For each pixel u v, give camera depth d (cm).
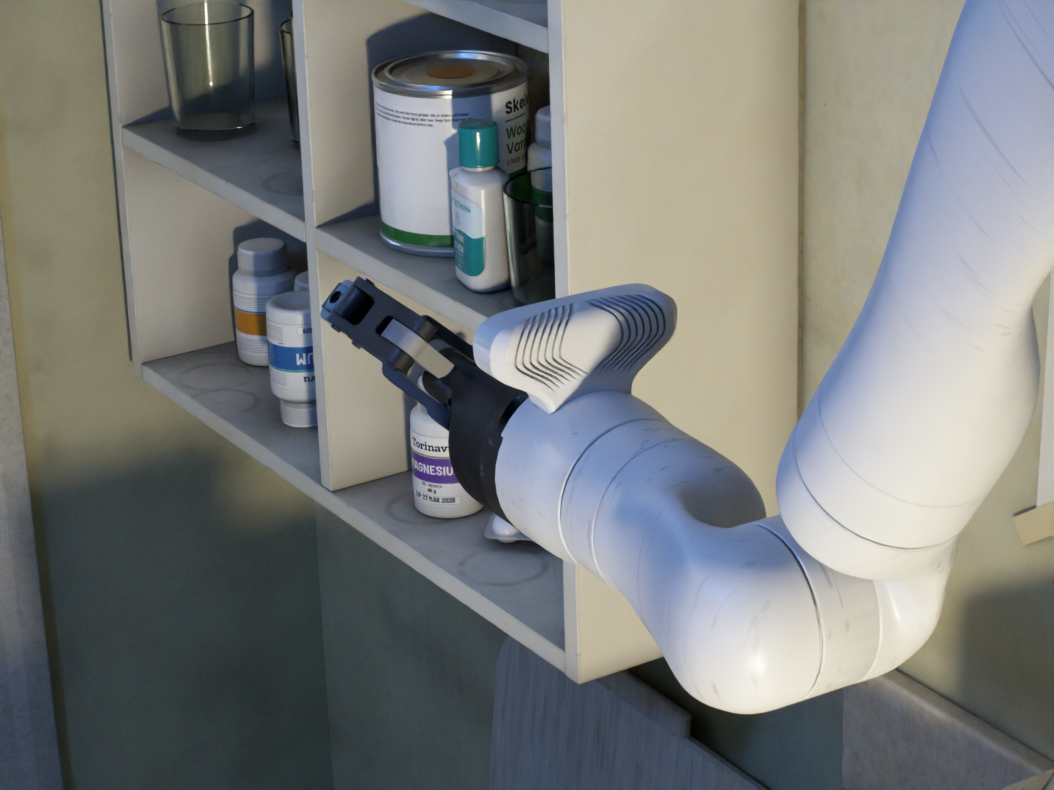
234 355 223.5
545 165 177.8
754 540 98.7
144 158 217.0
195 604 238.8
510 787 213.0
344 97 187.0
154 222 219.3
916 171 82.2
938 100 80.1
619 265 162.3
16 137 216.0
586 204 159.7
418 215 181.2
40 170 218.0
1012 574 159.5
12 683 229.3
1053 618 157.0
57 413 225.6
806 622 97.4
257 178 200.3
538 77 192.1
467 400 115.8
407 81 180.9
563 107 156.8
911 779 169.6
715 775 187.7
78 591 231.8
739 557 97.9
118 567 233.3
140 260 219.6
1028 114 75.6
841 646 98.4
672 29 159.2
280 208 193.2
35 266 220.4
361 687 242.7
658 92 160.1
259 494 239.0
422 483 190.9
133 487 231.7
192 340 224.6
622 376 112.7
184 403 216.3
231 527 238.4
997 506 159.3
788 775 185.4
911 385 86.0
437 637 227.2
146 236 219.3
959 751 164.6
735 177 165.2
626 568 104.8
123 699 237.6
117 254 224.2
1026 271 78.9
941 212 80.9
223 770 245.8
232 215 223.1
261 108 218.6
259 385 216.9
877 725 171.6
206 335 225.2
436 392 117.6
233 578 240.2
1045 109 74.9
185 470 234.1
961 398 85.2
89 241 222.4
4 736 230.7
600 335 111.4
